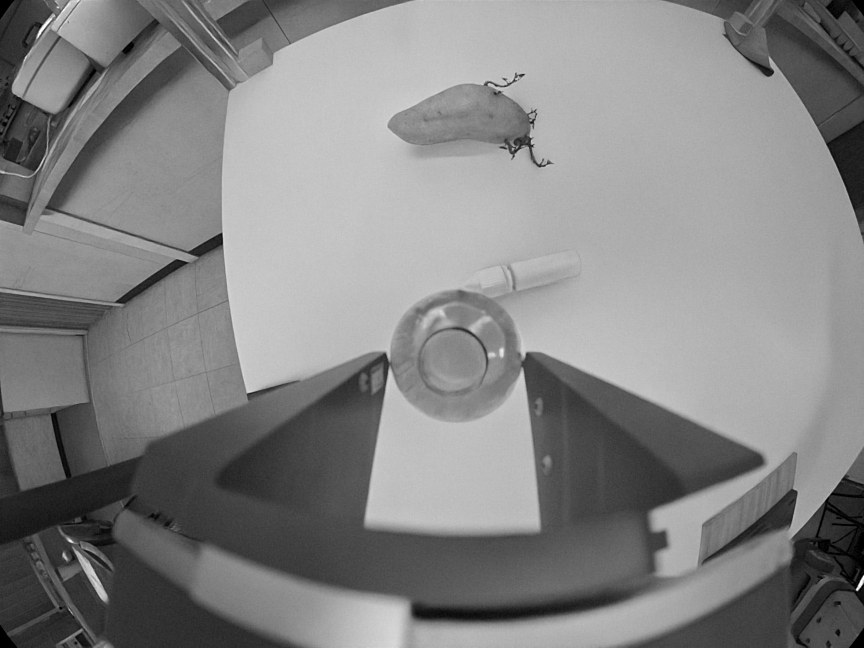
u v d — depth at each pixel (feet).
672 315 0.683
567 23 0.766
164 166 1.949
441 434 0.739
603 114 0.734
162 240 3.075
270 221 0.834
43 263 1.769
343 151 0.820
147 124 1.399
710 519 0.608
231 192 0.866
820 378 0.552
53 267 1.989
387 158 0.801
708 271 0.671
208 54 0.691
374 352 0.399
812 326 0.578
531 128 0.758
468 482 0.724
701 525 0.612
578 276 0.723
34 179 0.964
